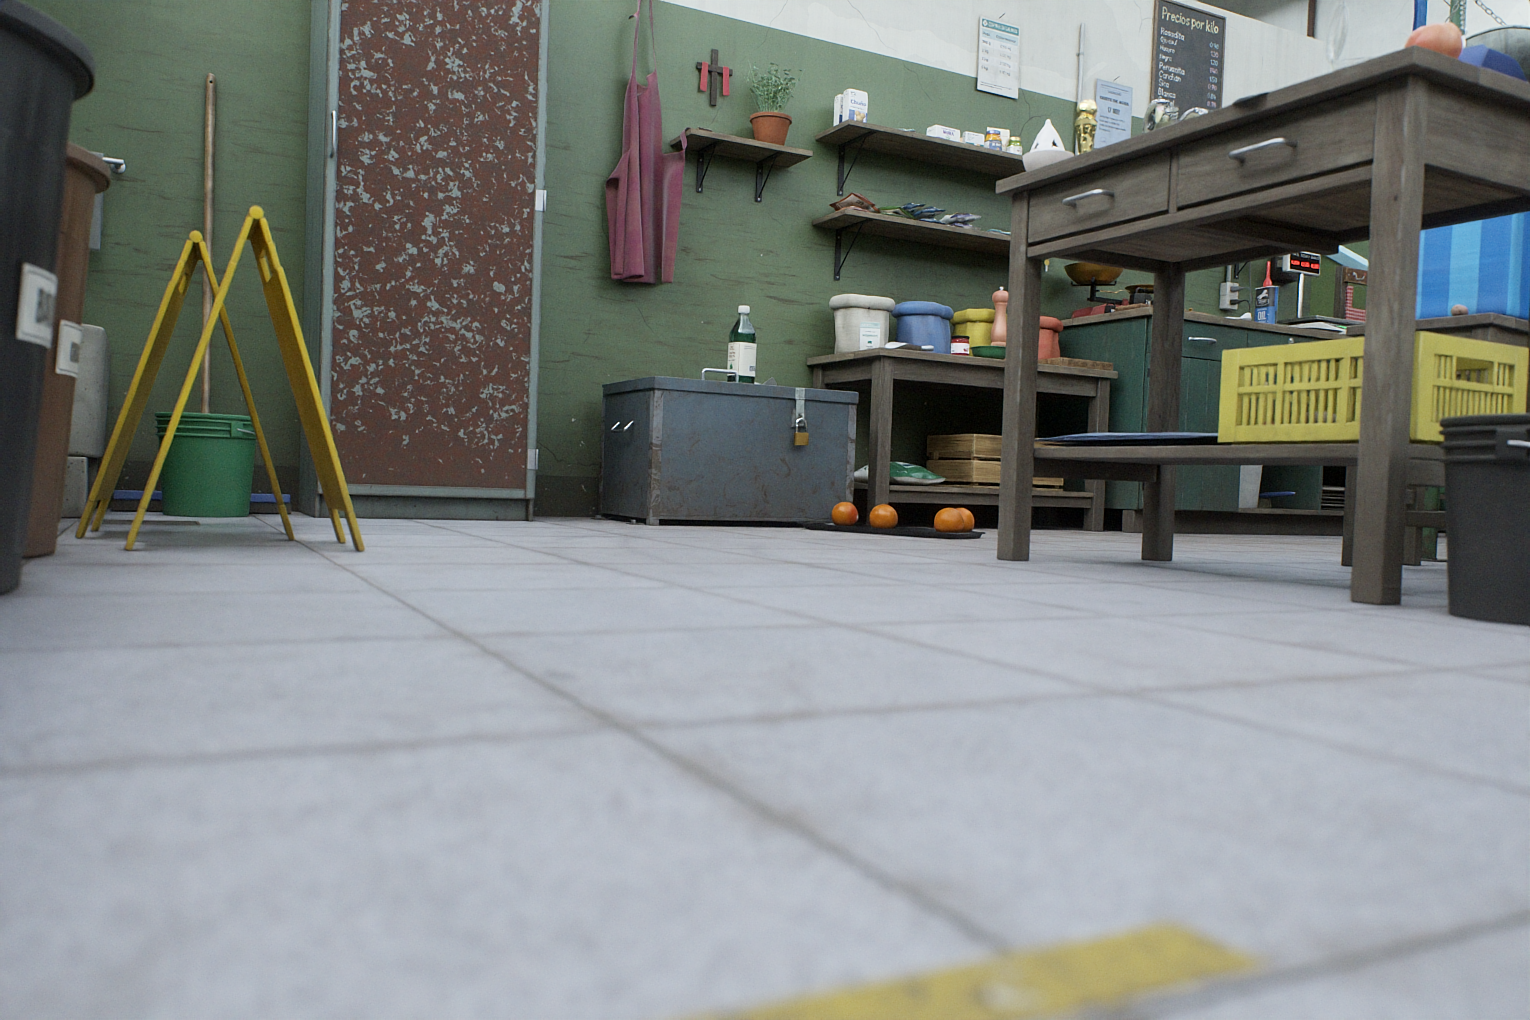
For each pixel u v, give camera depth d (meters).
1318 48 5.649
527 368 3.448
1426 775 0.641
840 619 1.273
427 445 3.322
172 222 3.382
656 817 0.509
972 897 0.424
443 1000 0.326
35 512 1.649
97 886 0.403
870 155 4.484
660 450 3.511
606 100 3.979
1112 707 0.810
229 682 0.782
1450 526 1.574
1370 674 1.010
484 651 0.957
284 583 1.437
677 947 0.369
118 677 0.786
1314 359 1.893
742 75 4.215
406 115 3.255
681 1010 0.325
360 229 3.212
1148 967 0.365
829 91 4.387
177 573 1.513
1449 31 1.714
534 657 0.935
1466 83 1.701
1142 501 4.410
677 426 3.536
